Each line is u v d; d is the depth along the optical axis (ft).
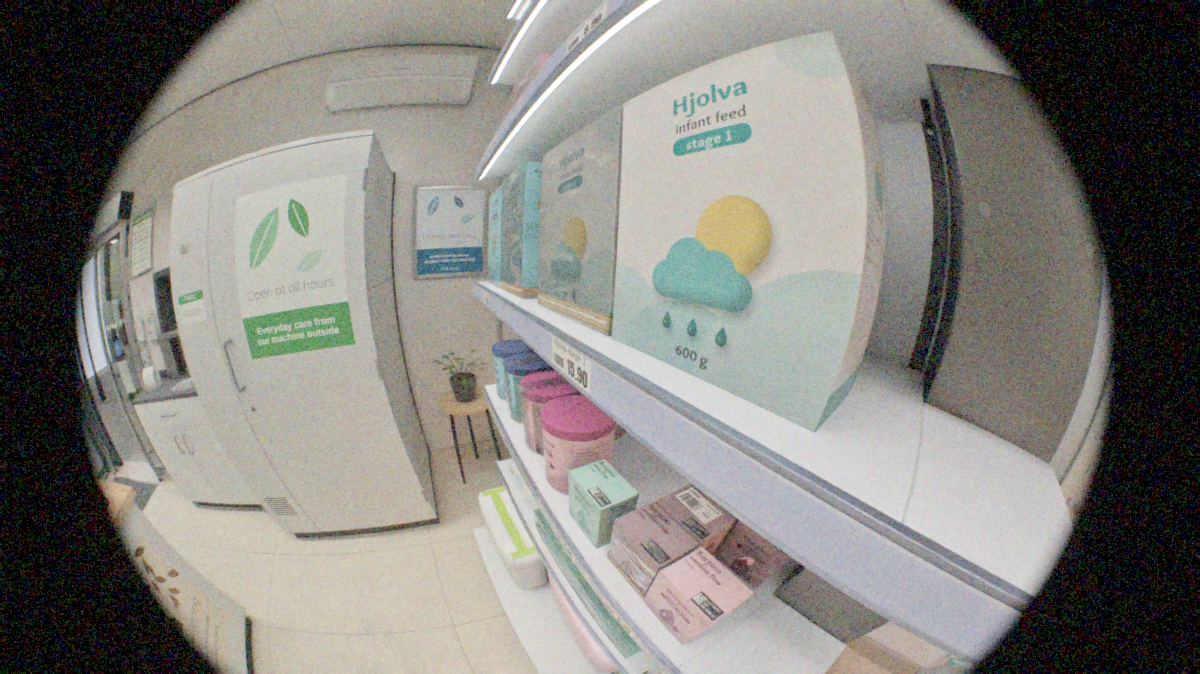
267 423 2.085
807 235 0.285
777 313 0.345
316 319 2.258
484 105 3.784
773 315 0.351
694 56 0.443
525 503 2.052
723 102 0.313
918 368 0.530
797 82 0.204
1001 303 0.176
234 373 1.647
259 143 1.782
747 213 0.351
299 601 1.421
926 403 0.354
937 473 0.174
